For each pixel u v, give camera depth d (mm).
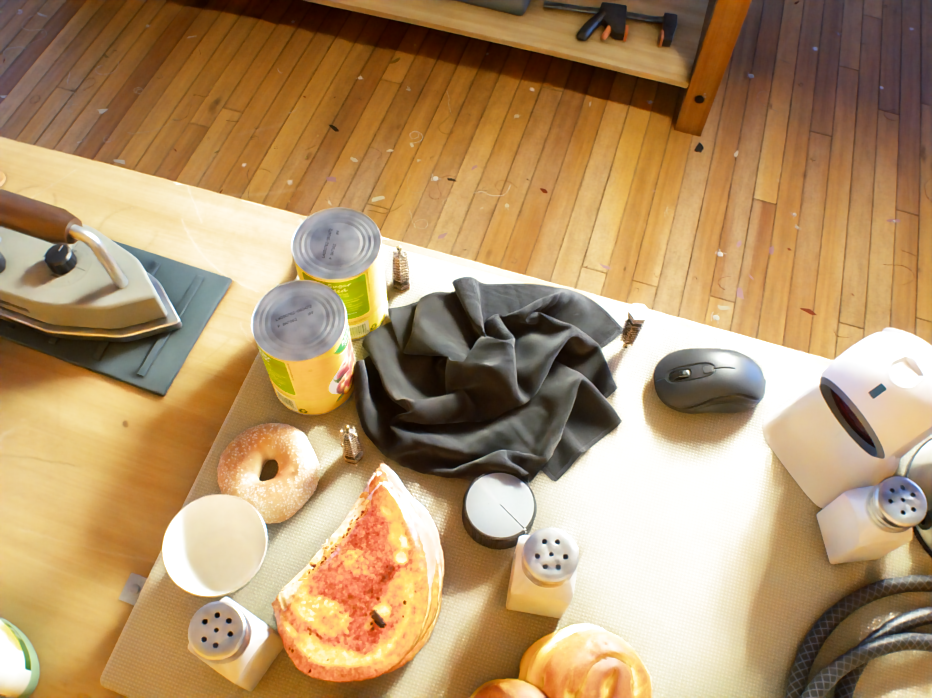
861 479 661
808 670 610
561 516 681
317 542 665
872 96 2171
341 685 612
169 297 798
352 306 709
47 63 2170
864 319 1819
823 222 1951
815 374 751
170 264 817
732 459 708
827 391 661
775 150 2061
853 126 2112
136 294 734
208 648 532
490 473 669
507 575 656
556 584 568
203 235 841
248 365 768
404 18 2043
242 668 556
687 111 2018
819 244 1917
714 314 1814
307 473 669
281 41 2220
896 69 2229
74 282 739
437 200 1955
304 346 639
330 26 2253
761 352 761
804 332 1797
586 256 1884
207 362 769
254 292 808
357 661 558
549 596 584
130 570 671
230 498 625
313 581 581
